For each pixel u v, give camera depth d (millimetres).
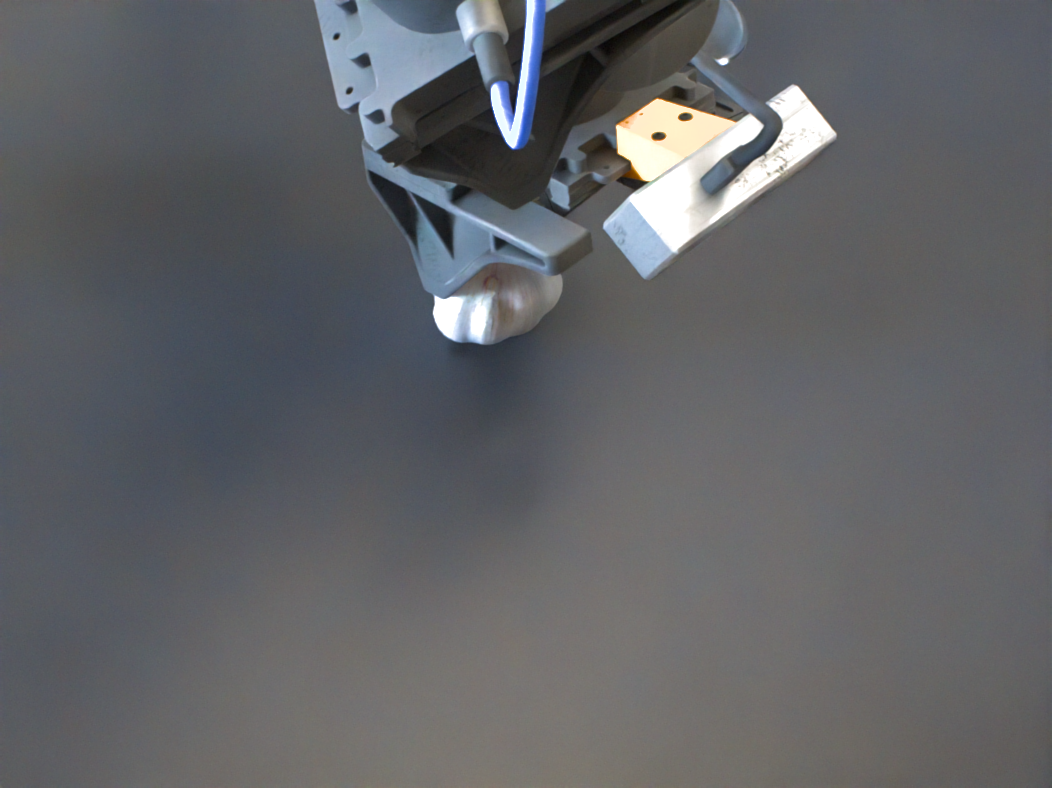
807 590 778
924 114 947
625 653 741
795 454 813
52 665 676
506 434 781
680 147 647
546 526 763
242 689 692
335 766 685
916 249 895
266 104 840
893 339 862
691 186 634
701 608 761
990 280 898
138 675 684
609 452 789
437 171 530
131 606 697
